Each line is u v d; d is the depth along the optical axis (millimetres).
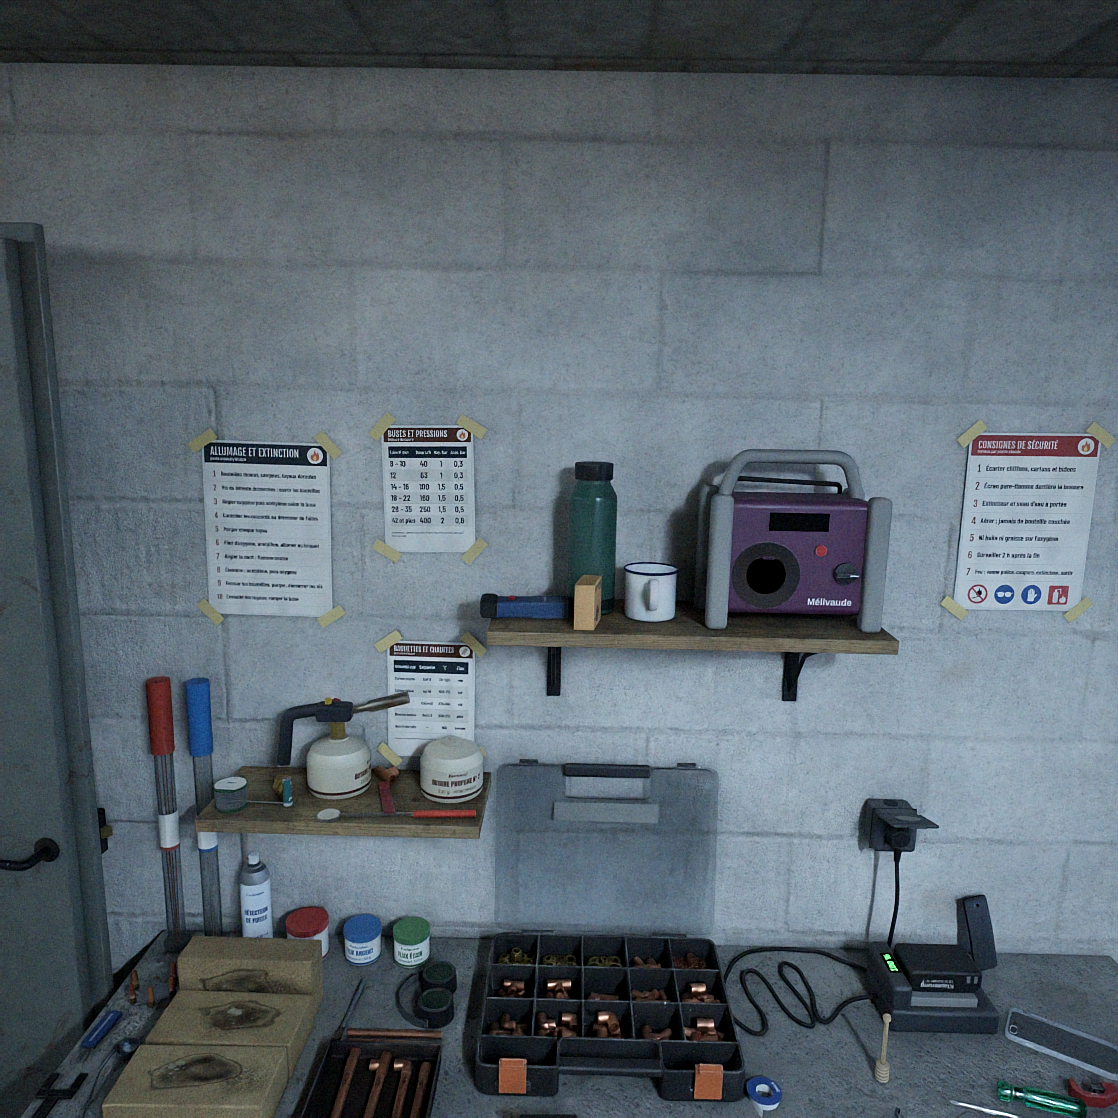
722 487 1327
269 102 1344
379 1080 1255
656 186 1359
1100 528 1450
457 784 1423
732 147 1347
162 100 1346
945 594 1475
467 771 1427
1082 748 1526
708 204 1364
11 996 1494
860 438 1426
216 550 1478
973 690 1508
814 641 1265
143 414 1440
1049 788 1541
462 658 1508
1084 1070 1324
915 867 1576
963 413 1417
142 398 1435
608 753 1545
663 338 1403
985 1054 1352
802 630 1309
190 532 1476
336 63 1316
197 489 1463
